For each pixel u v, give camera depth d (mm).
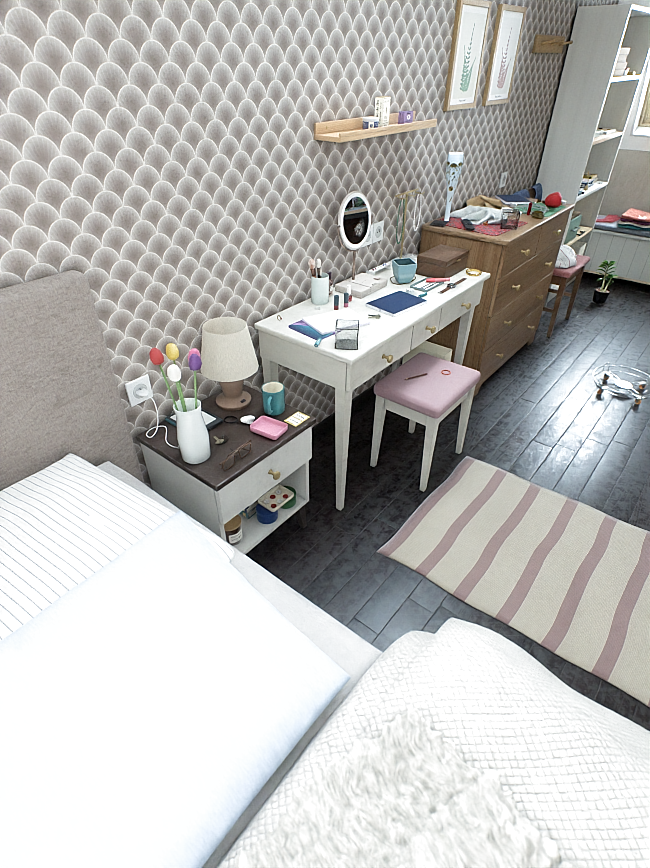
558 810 714
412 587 1867
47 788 675
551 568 1937
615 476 2373
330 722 874
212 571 956
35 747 698
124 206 1370
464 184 2833
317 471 2390
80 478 1271
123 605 854
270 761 800
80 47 1154
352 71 1839
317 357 1806
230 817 745
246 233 1737
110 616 836
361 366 1783
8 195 1153
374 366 1858
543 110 3289
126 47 1228
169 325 1632
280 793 788
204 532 1171
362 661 1016
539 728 794
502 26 2483
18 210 1179
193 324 1707
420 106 2238
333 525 2113
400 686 841
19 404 1282
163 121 1366
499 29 2465
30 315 1221
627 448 2545
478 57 2421
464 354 2806
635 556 1987
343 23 1723
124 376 1572
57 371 1326
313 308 2025
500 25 2458
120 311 1478
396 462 2446
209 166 1526
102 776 698
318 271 2029
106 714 744
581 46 3135
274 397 1718
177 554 954
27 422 1316
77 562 1042
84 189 1274
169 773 720
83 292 1300
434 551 1999
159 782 711
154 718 756
